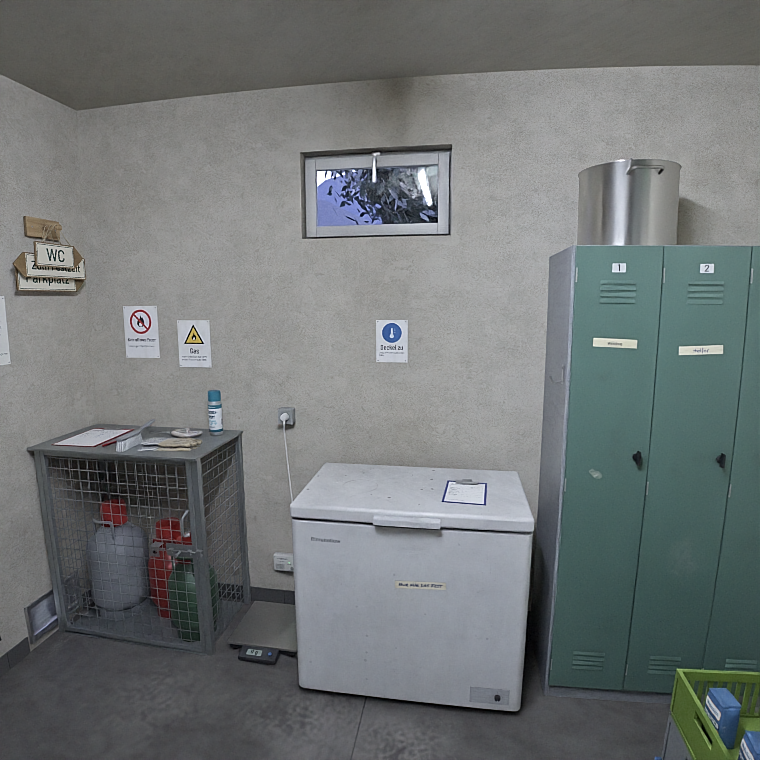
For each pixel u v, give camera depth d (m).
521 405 2.287
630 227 1.723
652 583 1.819
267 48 1.884
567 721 1.841
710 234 2.050
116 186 2.452
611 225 1.755
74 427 2.501
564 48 1.874
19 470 2.163
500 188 2.163
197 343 2.499
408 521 1.764
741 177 1.996
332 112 2.231
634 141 2.046
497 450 2.335
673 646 1.841
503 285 2.222
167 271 2.473
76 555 2.512
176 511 2.667
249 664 2.175
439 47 1.888
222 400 2.525
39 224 2.218
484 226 2.198
